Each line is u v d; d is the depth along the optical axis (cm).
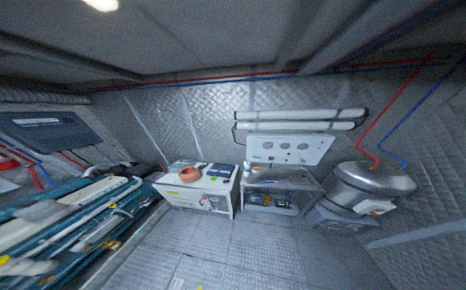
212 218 131.0
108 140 129.7
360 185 73.4
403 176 65.3
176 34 38.8
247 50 50.5
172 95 87.1
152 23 33.7
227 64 65.2
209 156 128.0
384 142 83.4
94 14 30.1
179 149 128.8
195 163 131.0
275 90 72.9
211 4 28.2
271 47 48.6
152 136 121.9
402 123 73.1
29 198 71.8
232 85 75.3
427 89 60.4
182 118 99.7
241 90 76.4
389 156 86.3
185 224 124.9
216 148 117.5
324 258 93.5
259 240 107.7
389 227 82.8
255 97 77.8
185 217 133.2
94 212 81.1
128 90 90.6
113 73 63.2
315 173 117.2
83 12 29.4
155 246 105.2
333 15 32.6
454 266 56.1
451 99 60.9
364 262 90.5
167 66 65.7
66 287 81.0
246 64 66.0
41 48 41.9
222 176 102.5
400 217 77.3
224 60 59.9
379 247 87.9
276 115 74.5
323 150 85.1
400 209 77.6
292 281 81.6
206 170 117.3
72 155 104.6
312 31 39.1
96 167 101.7
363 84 63.5
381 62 55.4
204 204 107.1
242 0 27.4
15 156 79.4
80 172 110.3
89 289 74.8
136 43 43.2
